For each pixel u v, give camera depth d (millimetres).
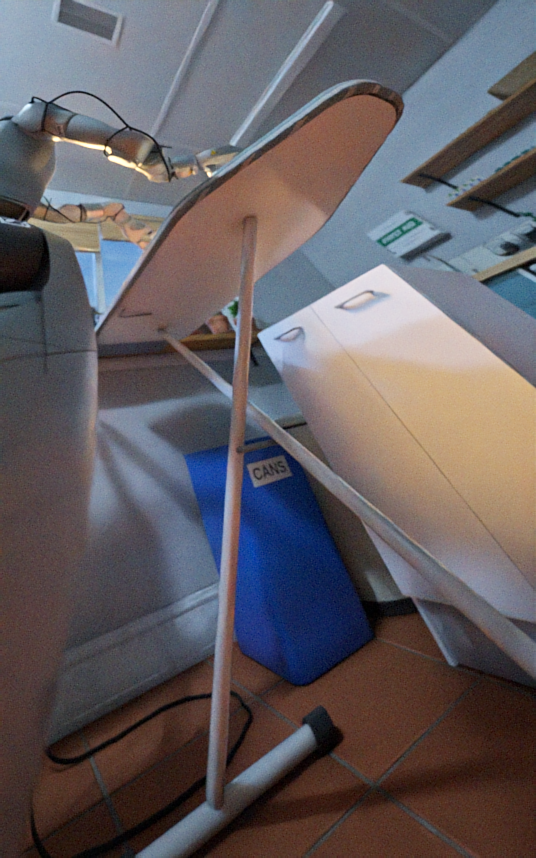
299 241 674
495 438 559
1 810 81
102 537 853
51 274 229
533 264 1186
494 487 547
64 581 121
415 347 697
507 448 544
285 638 628
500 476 544
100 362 1282
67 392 173
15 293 212
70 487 143
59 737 592
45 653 105
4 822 80
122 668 680
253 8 1641
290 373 976
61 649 110
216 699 423
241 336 515
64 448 153
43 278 240
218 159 602
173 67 1814
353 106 404
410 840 349
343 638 649
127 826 424
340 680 580
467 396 604
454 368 630
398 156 2210
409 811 375
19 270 231
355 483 744
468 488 575
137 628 733
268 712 548
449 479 601
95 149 2176
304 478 890
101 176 2386
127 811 442
